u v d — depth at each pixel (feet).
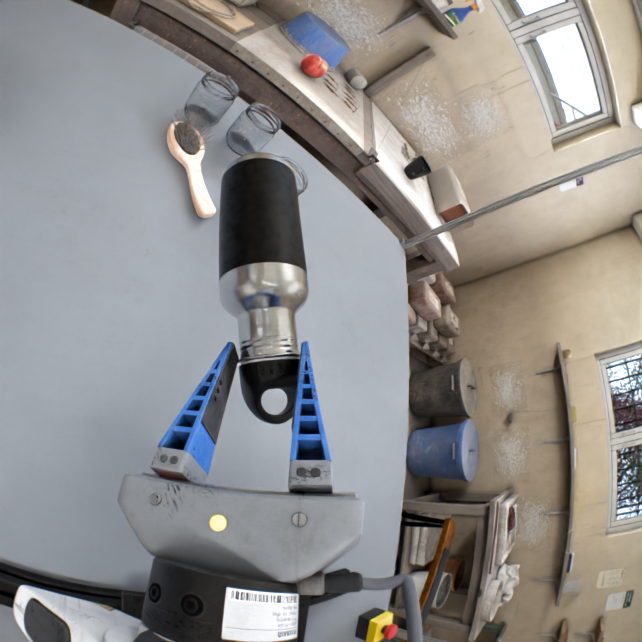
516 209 5.664
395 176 3.293
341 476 1.647
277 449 1.388
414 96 3.882
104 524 0.693
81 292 0.891
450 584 4.180
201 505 0.308
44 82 0.705
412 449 6.257
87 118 0.946
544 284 6.619
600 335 4.972
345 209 2.530
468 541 5.331
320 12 2.682
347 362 1.977
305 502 0.319
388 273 2.792
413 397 6.883
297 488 0.362
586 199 4.693
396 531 1.882
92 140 0.974
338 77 3.186
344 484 1.645
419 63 3.176
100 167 1.008
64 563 0.495
